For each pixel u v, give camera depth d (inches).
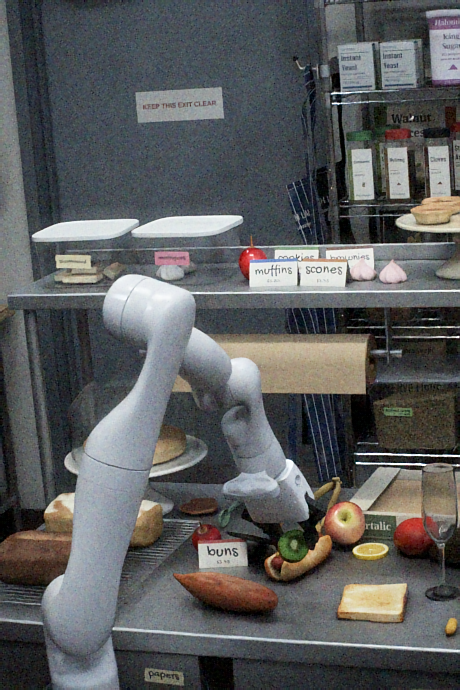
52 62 194.09
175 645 92.01
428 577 97.06
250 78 186.13
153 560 101.86
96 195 196.70
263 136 187.44
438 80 155.42
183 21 187.07
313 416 165.98
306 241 165.04
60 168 197.41
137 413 75.18
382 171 164.79
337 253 105.91
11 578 98.58
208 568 101.76
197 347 80.96
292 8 182.23
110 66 191.66
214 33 186.17
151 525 104.38
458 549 96.91
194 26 186.77
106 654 80.18
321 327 167.00
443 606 92.34
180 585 99.19
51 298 106.65
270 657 90.08
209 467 201.06
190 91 189.04
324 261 101.89
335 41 177.32
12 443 201.20
